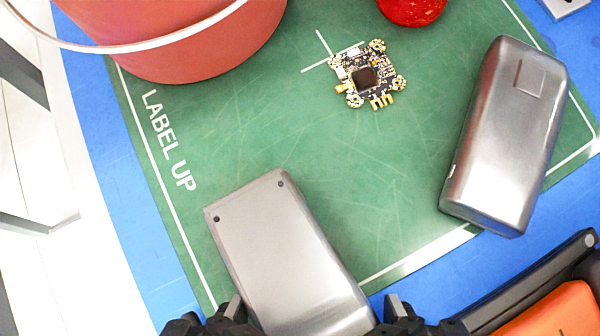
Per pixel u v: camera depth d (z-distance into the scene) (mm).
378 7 316
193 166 295
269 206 253
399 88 294
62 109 323
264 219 251
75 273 849
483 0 311
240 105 304
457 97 292
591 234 240
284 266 243
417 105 293
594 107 284
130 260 284
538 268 240
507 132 252
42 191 1252
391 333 185
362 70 298
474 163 249
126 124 308
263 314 236
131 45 222
